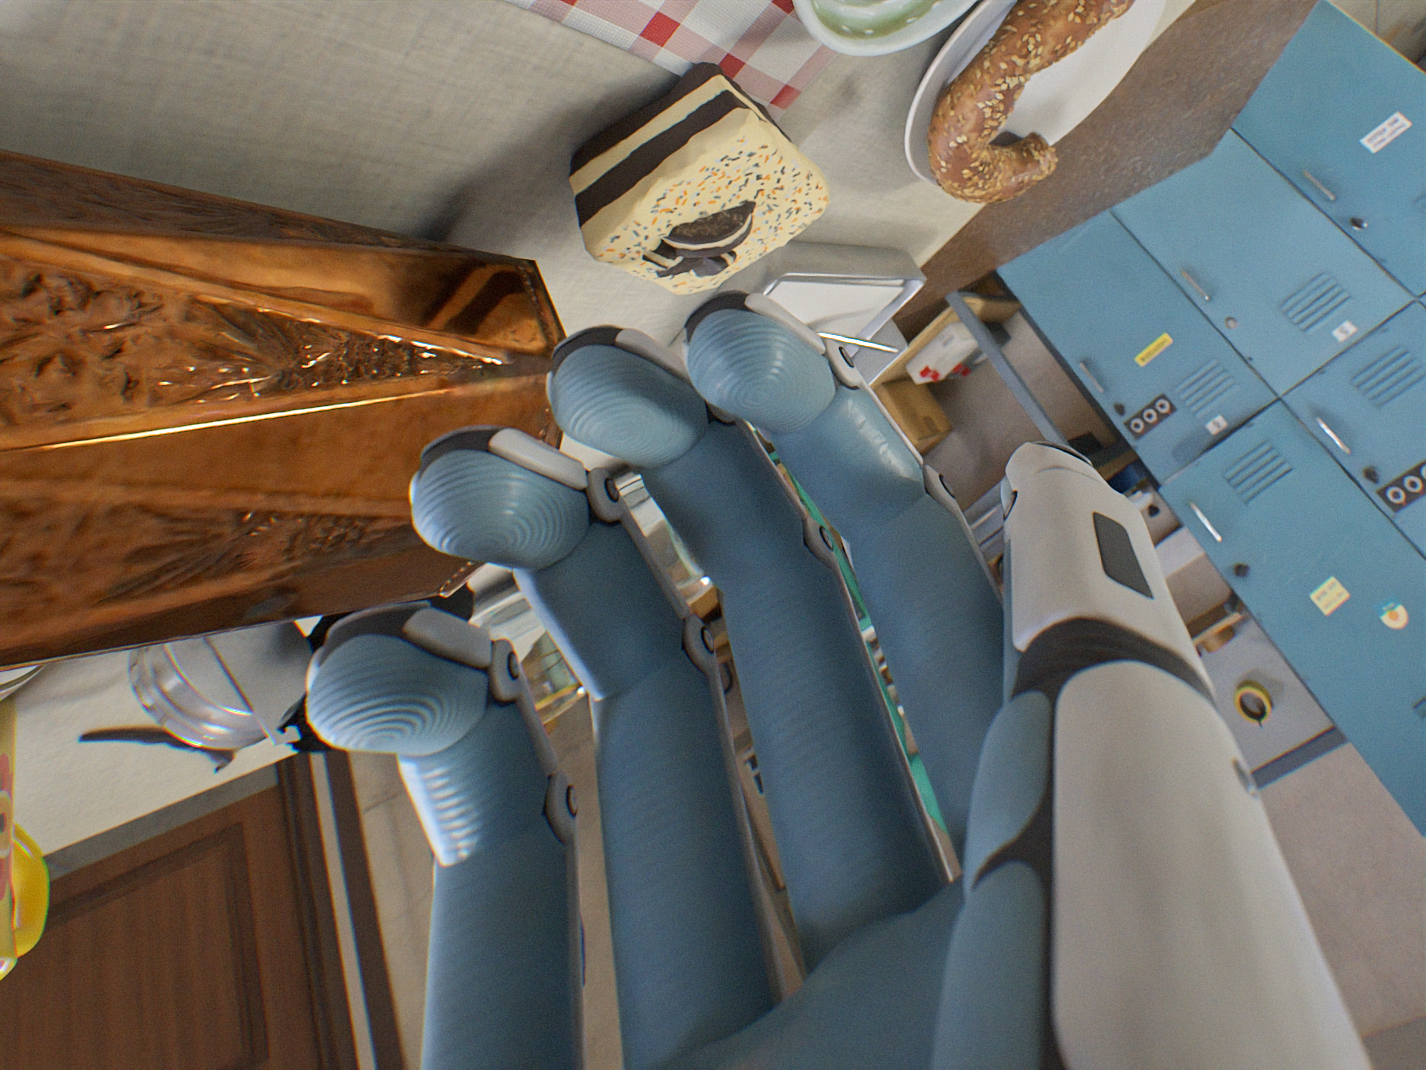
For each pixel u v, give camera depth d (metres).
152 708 0.283
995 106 0.323
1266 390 2.014
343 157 0.221
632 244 0.257
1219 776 0.053
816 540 0.111
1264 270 2.055
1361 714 1.700
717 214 0.269
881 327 0.499
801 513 0.113
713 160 0.251
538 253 0.299
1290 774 2.249
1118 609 0.070
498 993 0.076
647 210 0.249
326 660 0.071
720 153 0.250
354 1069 2.119
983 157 0.362
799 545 0.108
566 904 0.084
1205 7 1.186
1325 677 1.741
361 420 0.175
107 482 0.136
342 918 2.274
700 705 0.097
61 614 0.139
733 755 0.097
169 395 0.145
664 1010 0.076
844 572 2.387
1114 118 1.313
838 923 0.079
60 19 0.160
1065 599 0.071
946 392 3.035
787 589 0.103
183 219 0.165
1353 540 1.834
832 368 0.101
